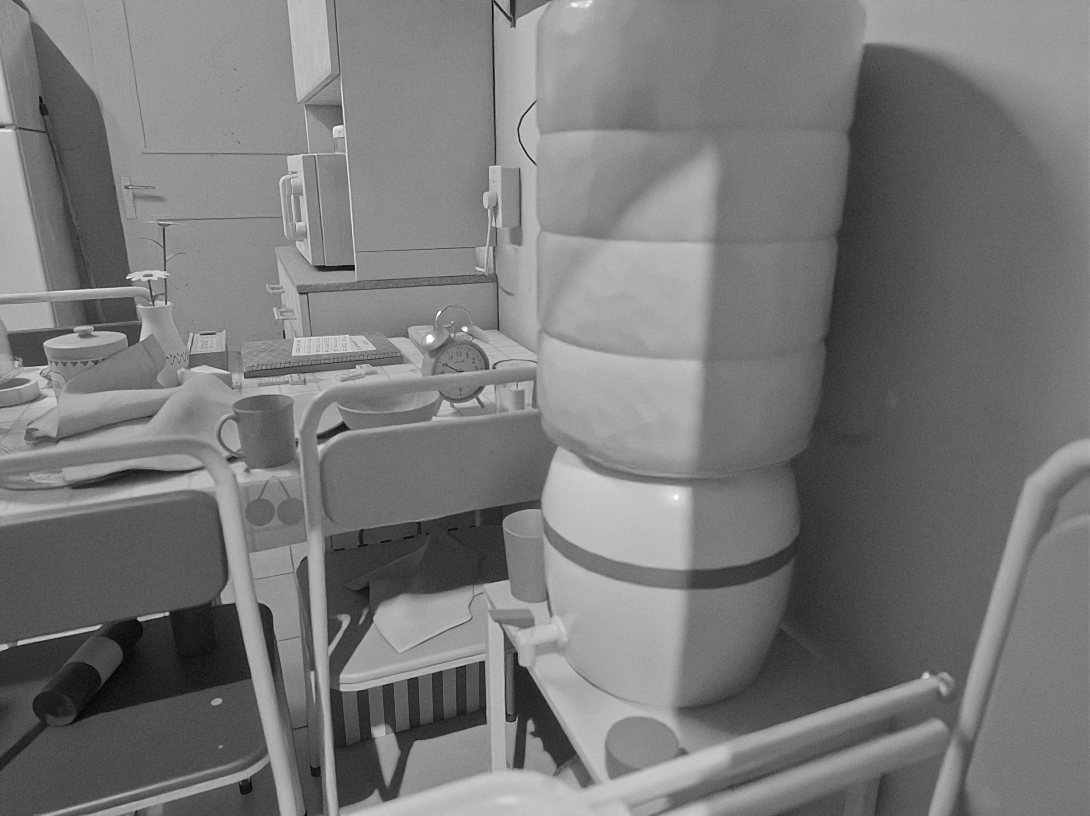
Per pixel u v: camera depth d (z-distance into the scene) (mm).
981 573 610
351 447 850
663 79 524
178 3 3138
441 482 913
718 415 595
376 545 1339
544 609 876
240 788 1383
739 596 662
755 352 586
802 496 806
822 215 579
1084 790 425
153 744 878
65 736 890
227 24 3227
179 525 699
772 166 541
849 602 757
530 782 434
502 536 1373
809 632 822
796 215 562
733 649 684
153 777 831
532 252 1466
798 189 556
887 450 688
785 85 526
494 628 930
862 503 725
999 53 547
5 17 2678
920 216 626
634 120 541
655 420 601
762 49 514
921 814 700
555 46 576
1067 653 431
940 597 651
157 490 844
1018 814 462
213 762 852
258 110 3366
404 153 1524
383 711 1505
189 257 3426
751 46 512
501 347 1511
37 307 2790
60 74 3178
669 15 511
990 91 557
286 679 1696
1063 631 433
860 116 672
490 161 1595
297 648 1805
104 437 951
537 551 860
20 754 863
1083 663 423
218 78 3271
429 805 421
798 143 544
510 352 1471
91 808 799
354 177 1501
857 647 754
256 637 762
